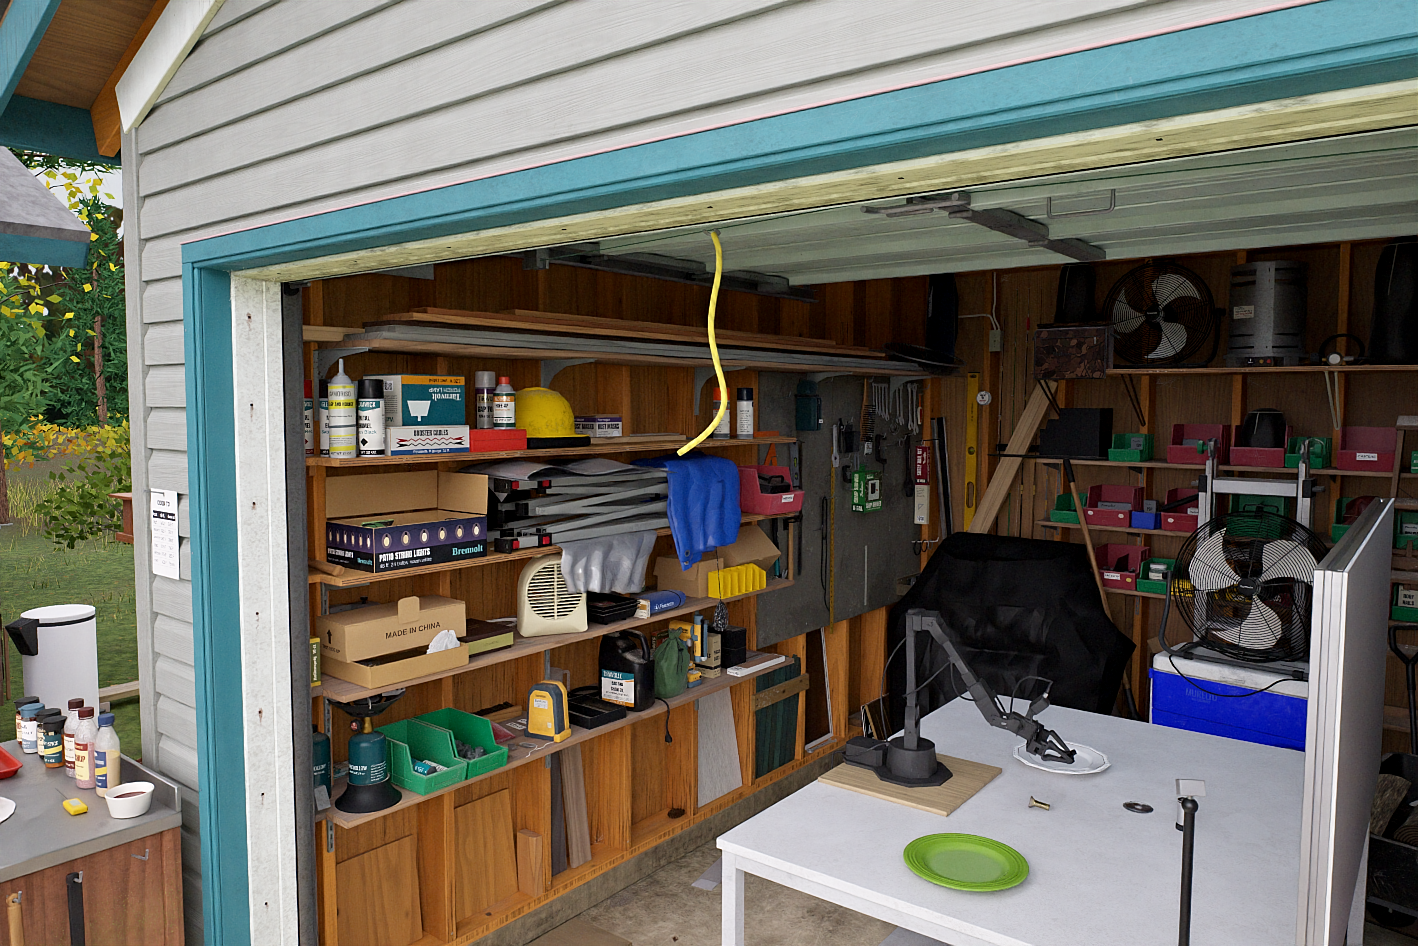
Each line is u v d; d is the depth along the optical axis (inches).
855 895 82.19
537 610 122.31
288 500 93.56
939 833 89.92
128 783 89.46
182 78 86.26
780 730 178.22
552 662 139.71
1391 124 37.45
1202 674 149.65
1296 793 101.43
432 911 121.75
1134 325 181.45
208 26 82.87
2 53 88.32
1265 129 38.73
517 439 113.66
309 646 95.91
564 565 117.97
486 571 129.66
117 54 95.92
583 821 142.17
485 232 64.84
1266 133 39.13
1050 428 190.64
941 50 42.67
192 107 85.36
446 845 119.58
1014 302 208.57
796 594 178.39
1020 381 208.61
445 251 71.56
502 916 127.11
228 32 81.66
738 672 150.25
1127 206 95.74
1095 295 198.14
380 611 106.38
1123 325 182.71
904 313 217.64
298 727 96.38
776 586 156.34
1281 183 86.08
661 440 142.21
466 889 126.78
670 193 53.80
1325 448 164.69
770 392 169.10
